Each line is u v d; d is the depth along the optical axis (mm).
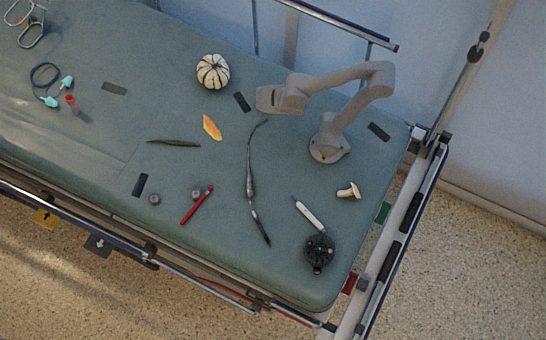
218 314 2710
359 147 2177
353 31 2052
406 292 2758
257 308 2164
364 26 2221
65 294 2728
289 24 2401
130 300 2724
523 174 2539
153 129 2185
